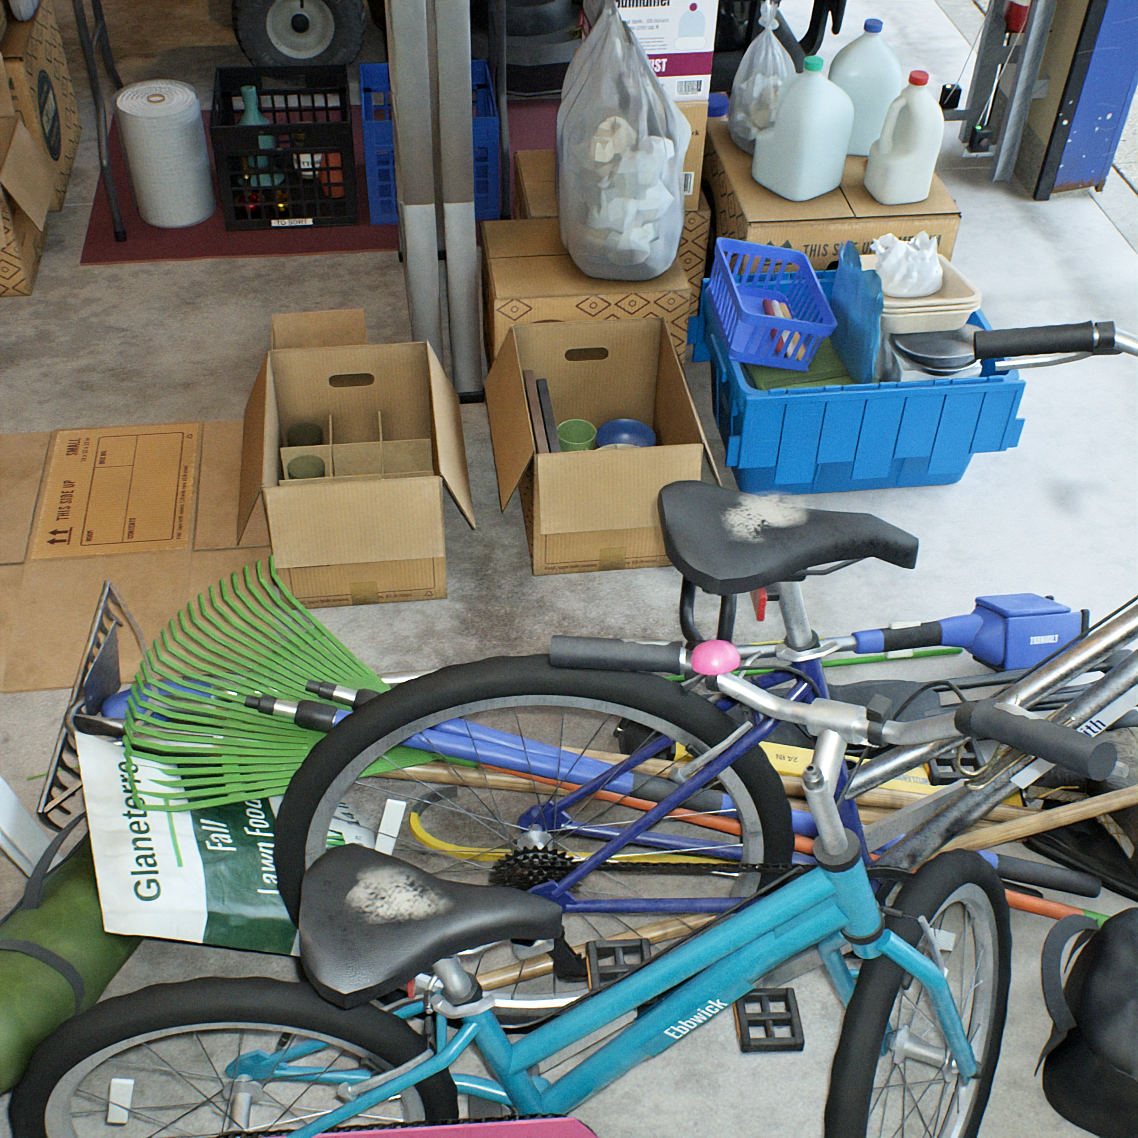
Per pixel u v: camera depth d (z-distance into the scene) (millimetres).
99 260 3375
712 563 1429
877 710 1317
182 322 3209
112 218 3399
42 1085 1501
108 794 1852
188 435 2874
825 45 4418
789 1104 1904
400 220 3208
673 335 2890
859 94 2934
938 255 2847
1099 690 1651
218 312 3243
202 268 3377
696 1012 1525
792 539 1474
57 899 1691
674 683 1632
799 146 2789
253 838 1934
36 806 2224
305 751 2030
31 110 3354
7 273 3220
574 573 2646
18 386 3017
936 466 2739
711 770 1634
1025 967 2067
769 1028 1754
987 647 2389
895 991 1529
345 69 3537
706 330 2847
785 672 1644
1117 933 1909
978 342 1578
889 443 2683
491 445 2917
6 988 1515
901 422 2653
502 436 2611
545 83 3989
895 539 1504
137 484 2758
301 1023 1471
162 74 4133
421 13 2520
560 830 1733
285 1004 1462
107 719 2072
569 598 2597
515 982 1995
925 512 2803
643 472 2468
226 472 2793
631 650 1409
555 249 2909
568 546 2594
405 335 3197
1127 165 3894
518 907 1402
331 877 1413
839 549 1487
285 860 1733
